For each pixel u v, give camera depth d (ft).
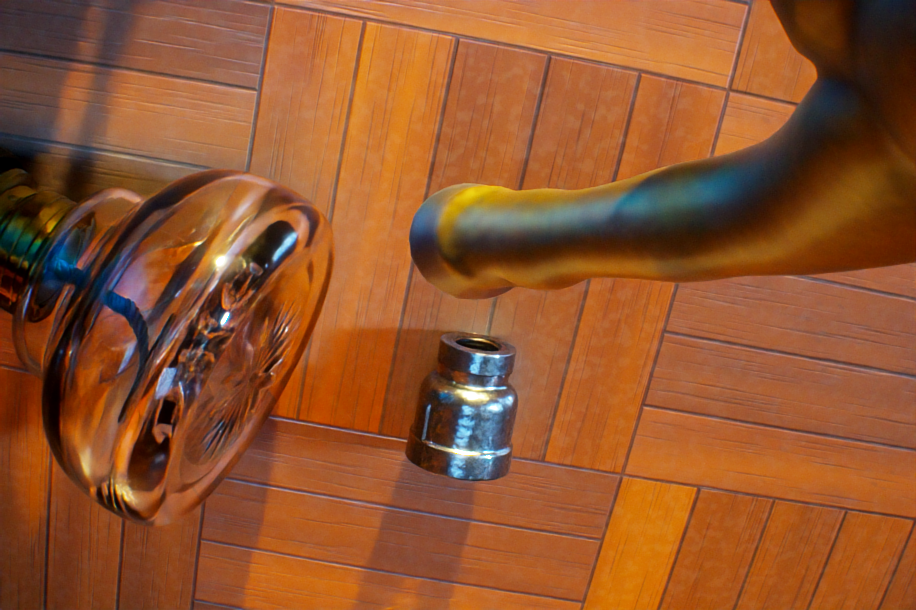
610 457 1.396
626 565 1.452
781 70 1.223
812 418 1.374
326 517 1.432
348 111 1.248
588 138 1.255
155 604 1.486
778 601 1.472
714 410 1.372
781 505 1.419
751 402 1.367
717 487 1.410
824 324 1.330
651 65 1.225
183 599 1.482
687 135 1.252
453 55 1.225
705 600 1.471
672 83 1.232
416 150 1.263
